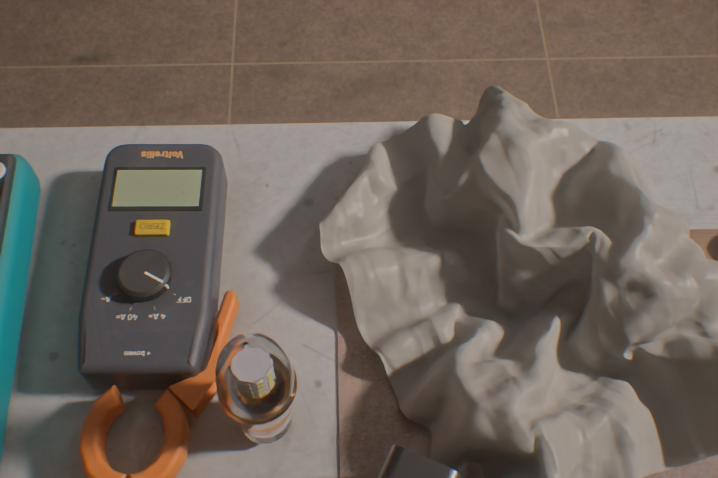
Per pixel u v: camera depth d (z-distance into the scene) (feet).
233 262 1.499
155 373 1.301
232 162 1.607
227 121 4.903
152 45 5.194
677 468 1.314
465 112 4.935
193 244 1.399
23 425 1.353
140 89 5.021
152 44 5.198
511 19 5.300
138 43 5.202
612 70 5.093
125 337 1.316
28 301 1.462
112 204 1.434
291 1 5.378
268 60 5.133
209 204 1.438
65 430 1.349
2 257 1.378
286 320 1.444
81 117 4.918
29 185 1.484
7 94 5.003
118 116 4.921
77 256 1.506
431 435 1.340
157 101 4.976
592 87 5.028
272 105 4.961
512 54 5.156
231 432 1.347
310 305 1.458
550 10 5.338
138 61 5.130
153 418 1.358
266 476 1.312
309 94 5.002
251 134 1.639
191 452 1.331
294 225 1.537
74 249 1.513
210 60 5.133
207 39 5.218
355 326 1.433
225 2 5.373
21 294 1.419
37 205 1.521
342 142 1.630
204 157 1.486
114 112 4.936
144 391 1.381
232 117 4.917
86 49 5.178
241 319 1.445
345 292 1.465
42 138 1.635
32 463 1.322
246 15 5.318
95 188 1.577
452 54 5.156
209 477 1.311
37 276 1.486
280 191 1.574
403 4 5.364
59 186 1.580
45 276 1.486
